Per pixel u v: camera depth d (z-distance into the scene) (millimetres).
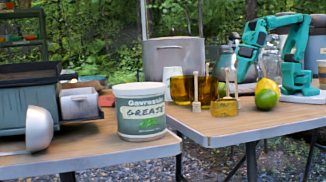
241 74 659
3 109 464
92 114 522
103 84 998
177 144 471
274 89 683
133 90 457
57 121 497
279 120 571
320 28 1192
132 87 477
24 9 2370
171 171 1908
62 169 413
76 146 468
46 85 480
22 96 470
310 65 1254
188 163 2039
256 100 655
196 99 681
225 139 498
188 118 629
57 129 499
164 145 461
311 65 1250
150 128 477
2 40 2403
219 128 539
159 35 12781
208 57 2190
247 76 1138
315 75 1245
